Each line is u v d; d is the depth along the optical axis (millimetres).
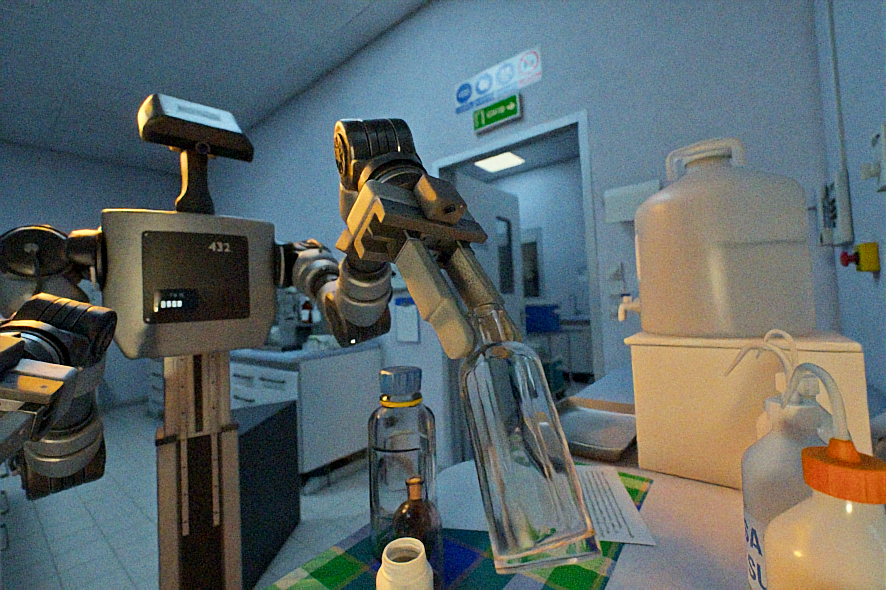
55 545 1998
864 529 192
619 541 452
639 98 1802
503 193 3171
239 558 902
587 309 5590
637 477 609
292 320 2747
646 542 449
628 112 1833
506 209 3195
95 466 577
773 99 1501
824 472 203
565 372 5392
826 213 1408
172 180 5638
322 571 426
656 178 1758
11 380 305
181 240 708
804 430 299
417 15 2700
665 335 666
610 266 1876
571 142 5174
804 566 197
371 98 3012
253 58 3144
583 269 5625
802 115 1448
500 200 3124
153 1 2526
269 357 2531
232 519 899
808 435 298
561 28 2041
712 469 578
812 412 296
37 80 3298
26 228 617
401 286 2740
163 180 5550
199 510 863
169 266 696
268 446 1805
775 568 212
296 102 3709
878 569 181
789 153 1472
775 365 532
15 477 2897
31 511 2367
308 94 3576
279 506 1884
